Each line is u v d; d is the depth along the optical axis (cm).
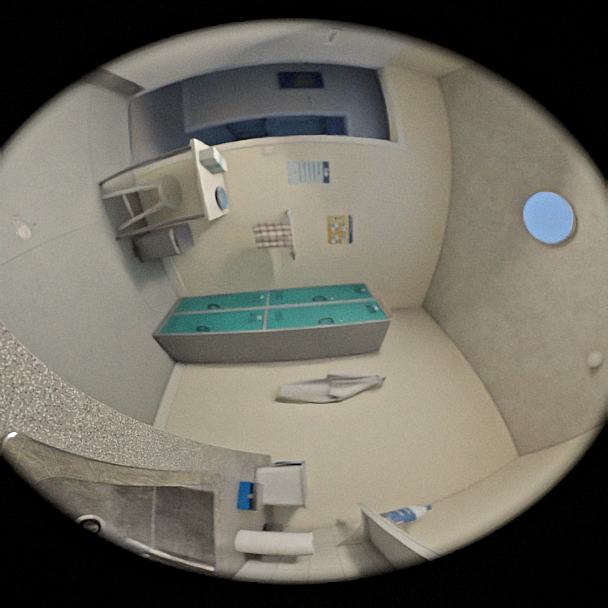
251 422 110.2
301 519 43.4
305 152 103.1
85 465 6.1
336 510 47.8
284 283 180.8
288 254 161.0
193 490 23.7
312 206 133.4
